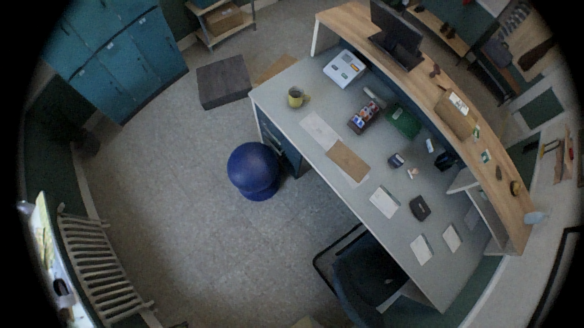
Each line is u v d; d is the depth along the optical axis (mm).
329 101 1198
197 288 1524
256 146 1411
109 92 1381
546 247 560
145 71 1569
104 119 1848
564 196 599
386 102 1229
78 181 1496
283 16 2364
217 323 1453
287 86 1206
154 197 1692
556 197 665
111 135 1806
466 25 2132
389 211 1057
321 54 1292
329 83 1232
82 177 1595
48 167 1066
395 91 1243
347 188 1076
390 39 860
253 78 2065
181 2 1585
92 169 1687
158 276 1509
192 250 1609
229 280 1572
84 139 1521
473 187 948
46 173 1013
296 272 1631
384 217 1049
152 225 1625
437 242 1028
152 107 1920
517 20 1327
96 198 1615
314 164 1096
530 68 1610
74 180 1432
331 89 1221
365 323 844
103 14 818
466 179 981
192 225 1664
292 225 1729
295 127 1141
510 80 1926
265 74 1735
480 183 804
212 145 1856
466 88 2315
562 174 689
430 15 2432
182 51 2135
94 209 1563
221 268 1593
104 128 1820
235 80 1876
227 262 1611
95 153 1710
